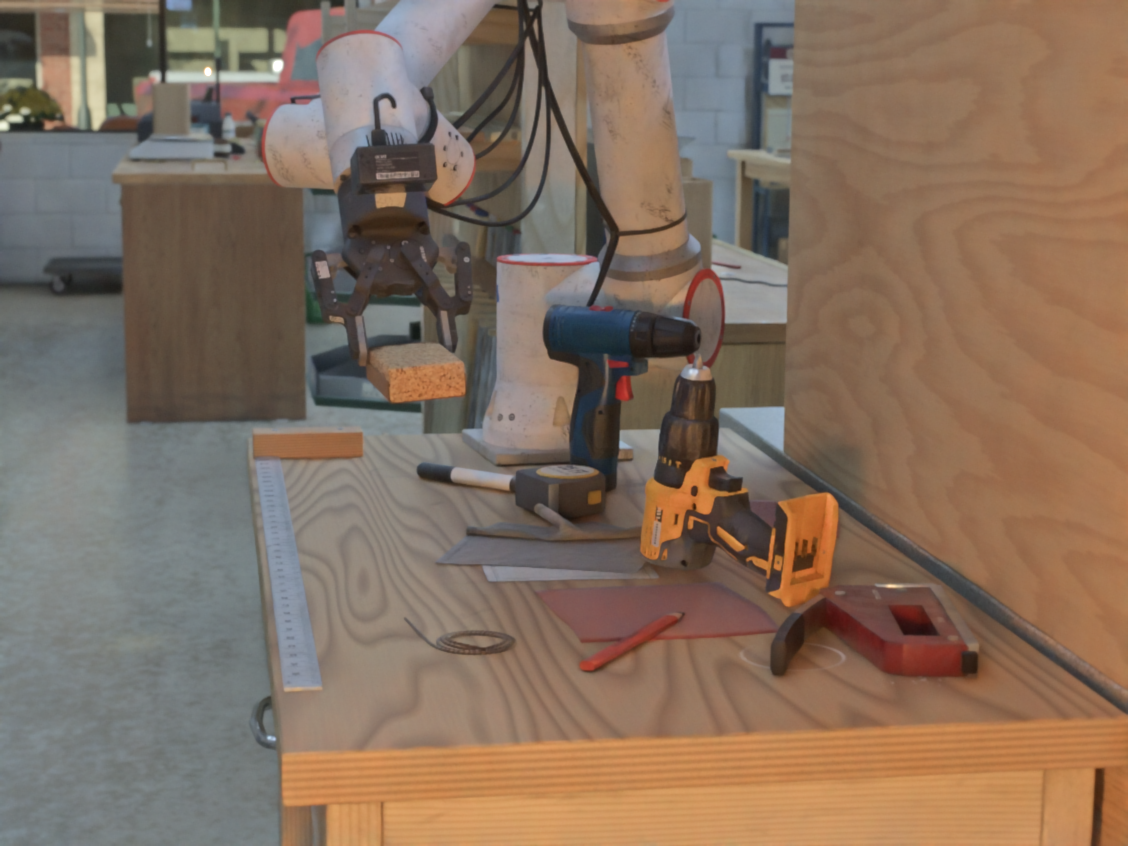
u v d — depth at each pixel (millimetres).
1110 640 1618
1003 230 1819
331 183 2031
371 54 1897
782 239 11243
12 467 7093
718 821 1526
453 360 1730
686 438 1888
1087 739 1529
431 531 2101
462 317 4968
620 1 2225
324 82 1906
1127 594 1586
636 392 3759
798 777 1498
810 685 1599
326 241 12879
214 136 10078
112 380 8971
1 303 11642
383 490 2295
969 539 1915
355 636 1722
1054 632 1726
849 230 2255
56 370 9237
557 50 3630
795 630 1663
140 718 4445
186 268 7885
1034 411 1758
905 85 2065
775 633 1742
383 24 2149
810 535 1839
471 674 1620
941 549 1990
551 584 1896
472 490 2299
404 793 1453
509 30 4069
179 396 7961
